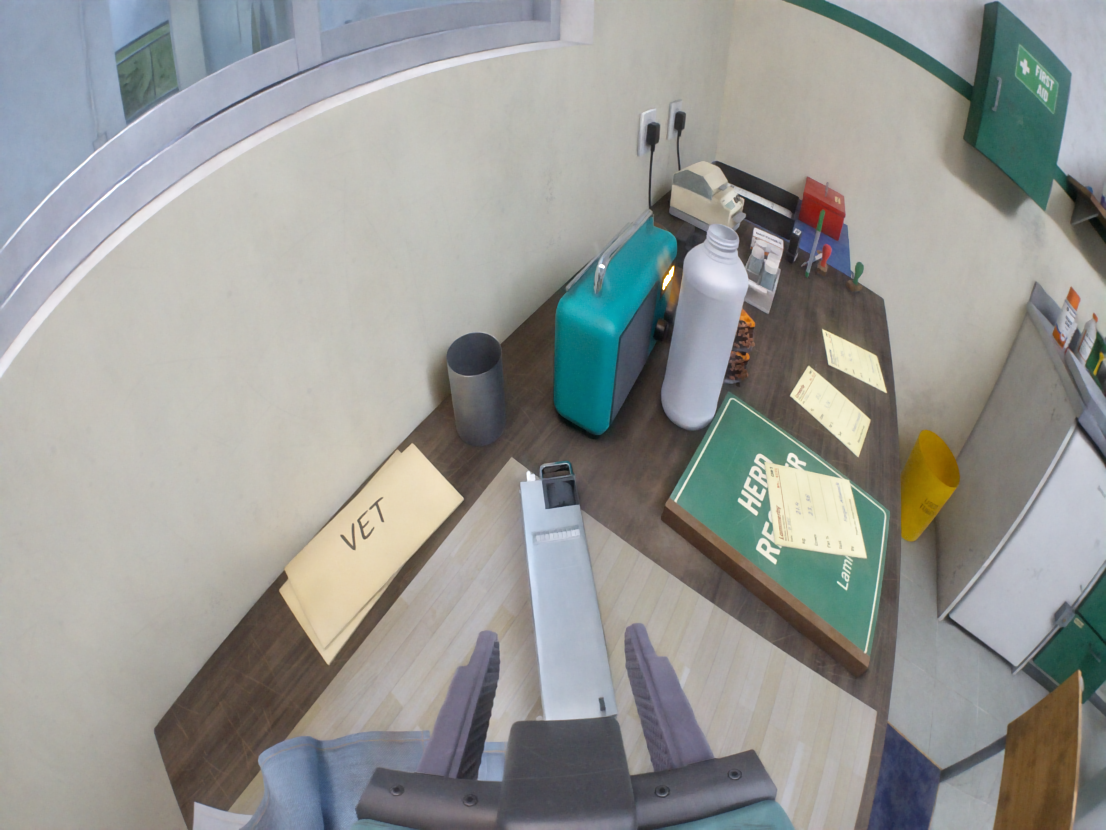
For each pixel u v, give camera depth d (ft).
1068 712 0.525
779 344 2.325
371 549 1.472
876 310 2.709
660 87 2.893
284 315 1.147
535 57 1.689
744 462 1.678
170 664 0.976
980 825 1.722
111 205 0.648
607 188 2.719
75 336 0.538
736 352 2.034
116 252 0.601
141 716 0.850
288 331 1.178
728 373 2.056
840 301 2.724
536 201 2.106
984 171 2.543
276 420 1.231
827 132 3.858
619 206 2.970
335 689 1.160
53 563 0.523
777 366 2.195
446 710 0.525
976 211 2.817
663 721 0.484
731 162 4.877
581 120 2.181
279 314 1.130
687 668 1.245
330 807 0.919
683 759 0.407
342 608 1.320
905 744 1.593
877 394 2.083
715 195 3.035
